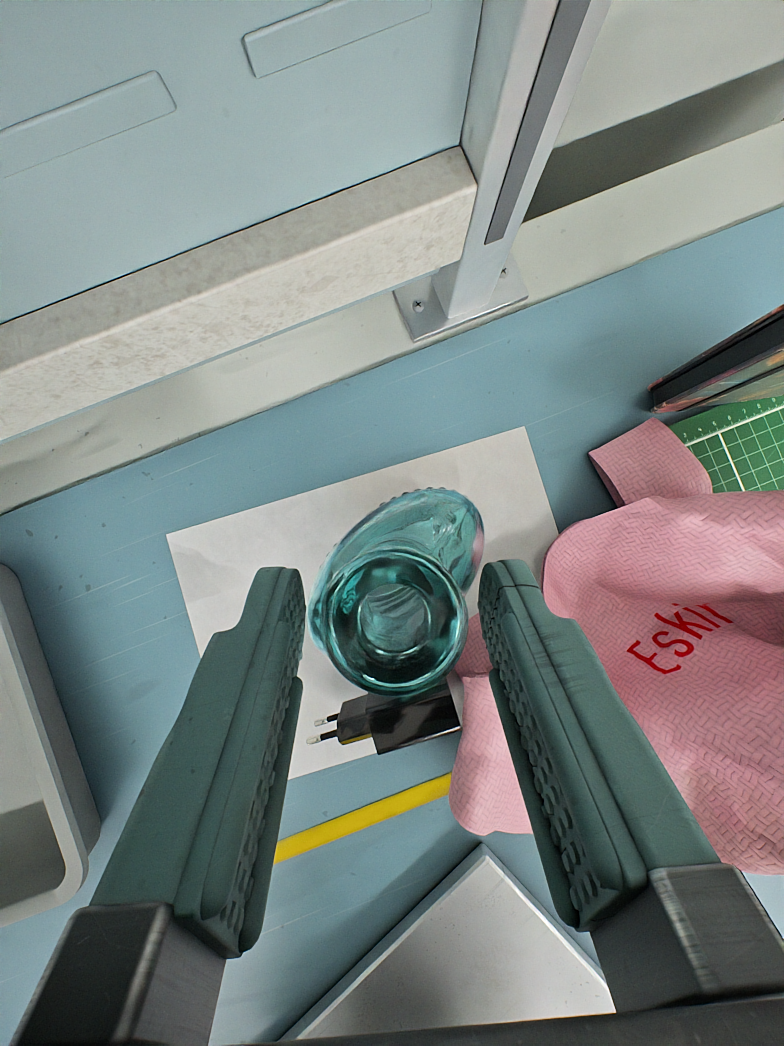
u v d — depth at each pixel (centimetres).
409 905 22.4
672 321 23.4
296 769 22.7
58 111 9.1
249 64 9.7
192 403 23.8
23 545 23.2
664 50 25.1
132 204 11.9
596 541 21.1
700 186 24.0
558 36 10.1
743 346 16.1
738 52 27.4
